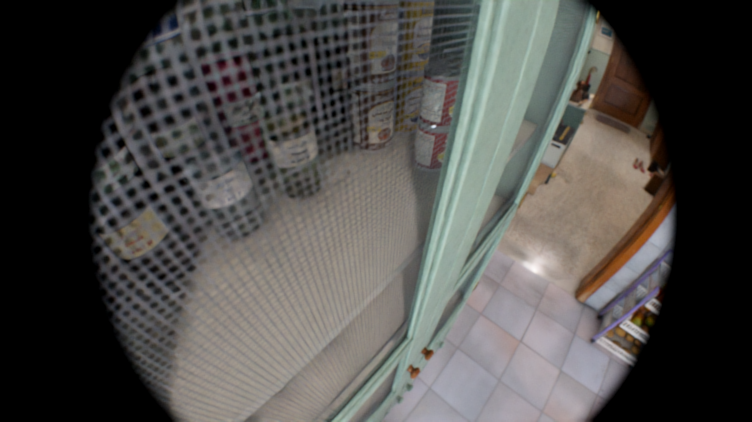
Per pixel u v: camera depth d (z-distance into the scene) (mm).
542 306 1834
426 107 344
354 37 324
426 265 256
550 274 2030
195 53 339
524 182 591
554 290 1926
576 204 2644
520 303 1856
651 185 2763
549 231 2366
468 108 141
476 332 1711
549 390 1425
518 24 123
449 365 1562
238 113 353
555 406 1353
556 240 2287
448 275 340
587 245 2243
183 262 262
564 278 2000
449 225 215
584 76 4483
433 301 355
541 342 1645
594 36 3951
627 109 4203
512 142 243
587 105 2711
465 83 137
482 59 123
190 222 323
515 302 1863
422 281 278
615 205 2646
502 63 132
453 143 160
